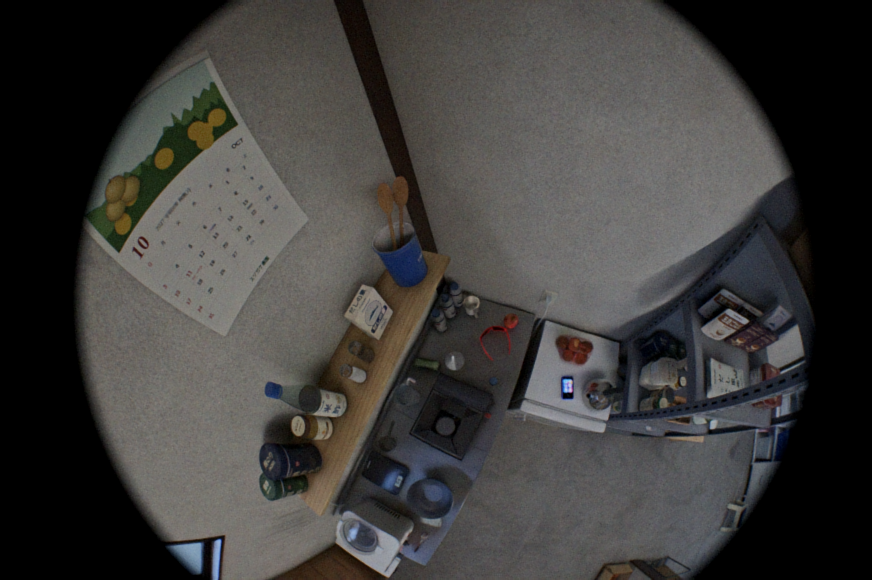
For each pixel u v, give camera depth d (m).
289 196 0.313
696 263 0.371
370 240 0.587
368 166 0.473
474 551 0.947
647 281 0.560
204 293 0.206
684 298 0.471
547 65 0.229
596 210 0.484
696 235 0.317
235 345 0.280
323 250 0.445
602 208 0.467
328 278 0.485
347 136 0.373
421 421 0.854
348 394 0.492
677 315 0.570
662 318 0.598
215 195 0.179
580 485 1.102
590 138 0.330
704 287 0.364
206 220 0.179
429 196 0.732
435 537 0.589
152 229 0.093
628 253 0.529
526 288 0.967
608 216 0.475
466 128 0.452
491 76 0.301
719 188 0.180
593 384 0.789
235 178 0.200
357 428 0.443
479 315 1.152
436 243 0.968
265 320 0.342
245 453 0.286
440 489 0.722
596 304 0.815
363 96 0.345
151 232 0.093
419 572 0.847
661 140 0.222
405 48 0.273
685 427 0.495
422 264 0.601
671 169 0.255
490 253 0.872
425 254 0.693
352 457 0.767
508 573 0.754
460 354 1.040
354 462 0.790
